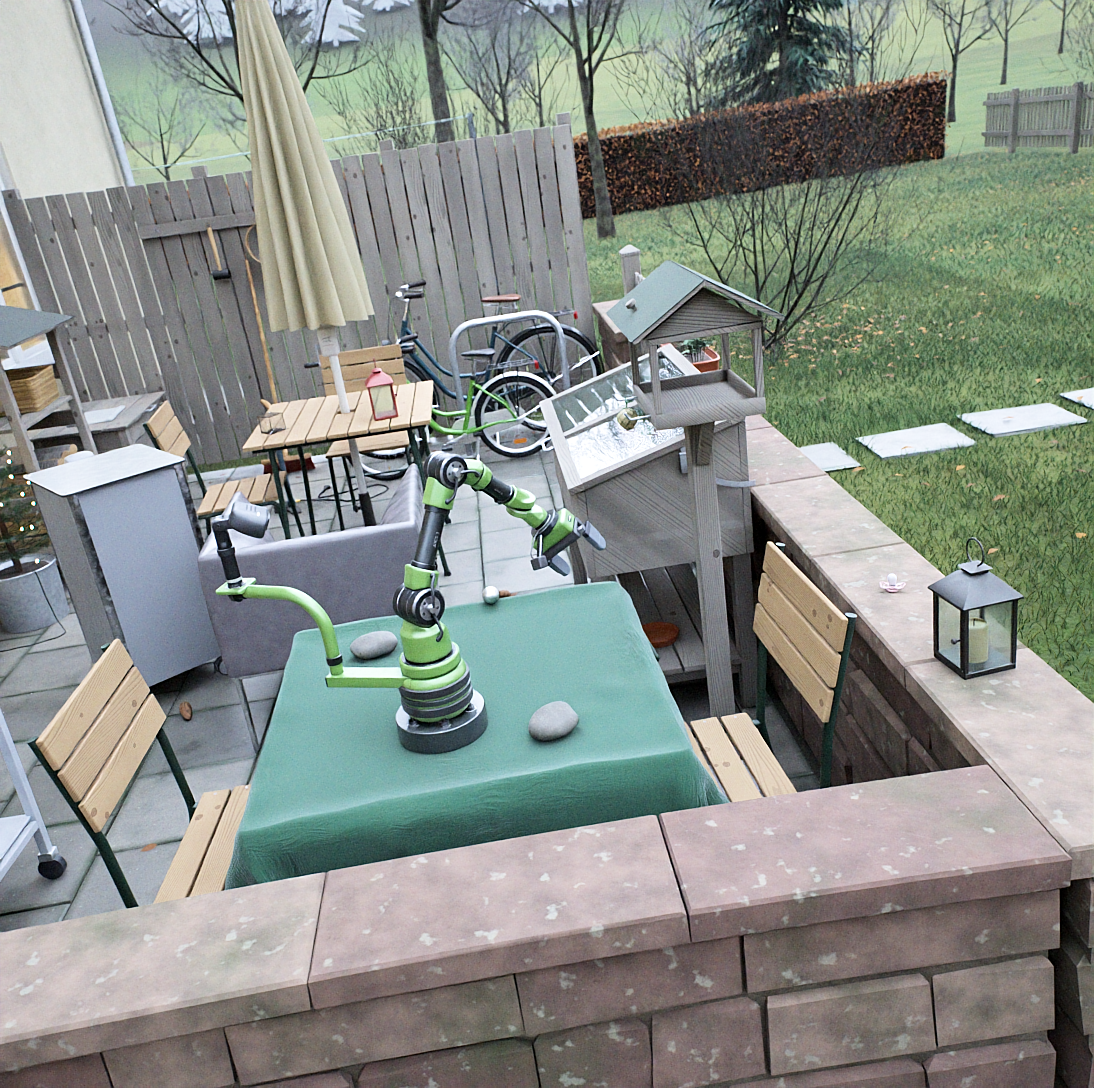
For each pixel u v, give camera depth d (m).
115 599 3.806
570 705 2.101
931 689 2.017
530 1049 1.660
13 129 6.732
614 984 1.619
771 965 1.637
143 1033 1.554
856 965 1.644
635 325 2.423
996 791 1.717
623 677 2.173
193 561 3.963
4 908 3.006
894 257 11.022
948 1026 1.713
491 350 6.031
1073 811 1.652
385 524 3.344
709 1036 1.683
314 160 4.351
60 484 3.750
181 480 3.865
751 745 2.409
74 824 3.340
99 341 6.656
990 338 7.323
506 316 6.225
